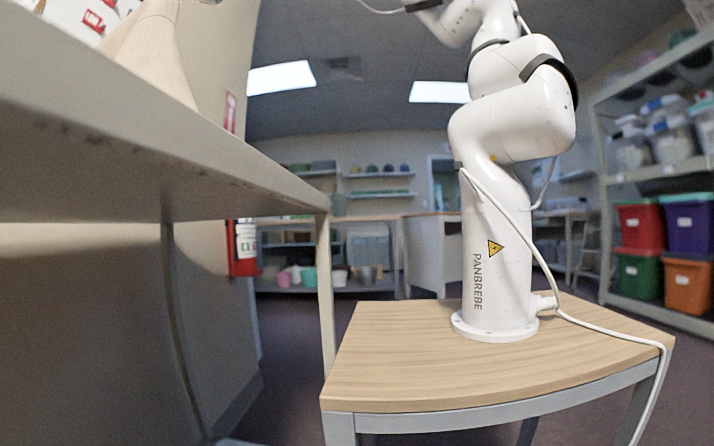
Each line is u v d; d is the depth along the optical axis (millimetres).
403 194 4534
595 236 2308
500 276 283
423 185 4792
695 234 838
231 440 599
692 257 837
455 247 2686
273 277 3011
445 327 340
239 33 967
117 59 131
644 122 1378
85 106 51
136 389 441
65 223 286
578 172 2572
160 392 521
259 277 3019
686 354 676
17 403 128
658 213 1241
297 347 1659
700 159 716
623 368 168
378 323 375
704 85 709
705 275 749
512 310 280
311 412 979
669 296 1049
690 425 307
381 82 3050
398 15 1821
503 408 184
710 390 358
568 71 220
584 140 2613
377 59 2534
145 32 137
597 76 2084
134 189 140
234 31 919
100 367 353
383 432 195
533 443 640
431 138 4757
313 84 3016
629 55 1488
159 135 92
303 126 4427
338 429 197
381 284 2682
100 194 134
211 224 888
